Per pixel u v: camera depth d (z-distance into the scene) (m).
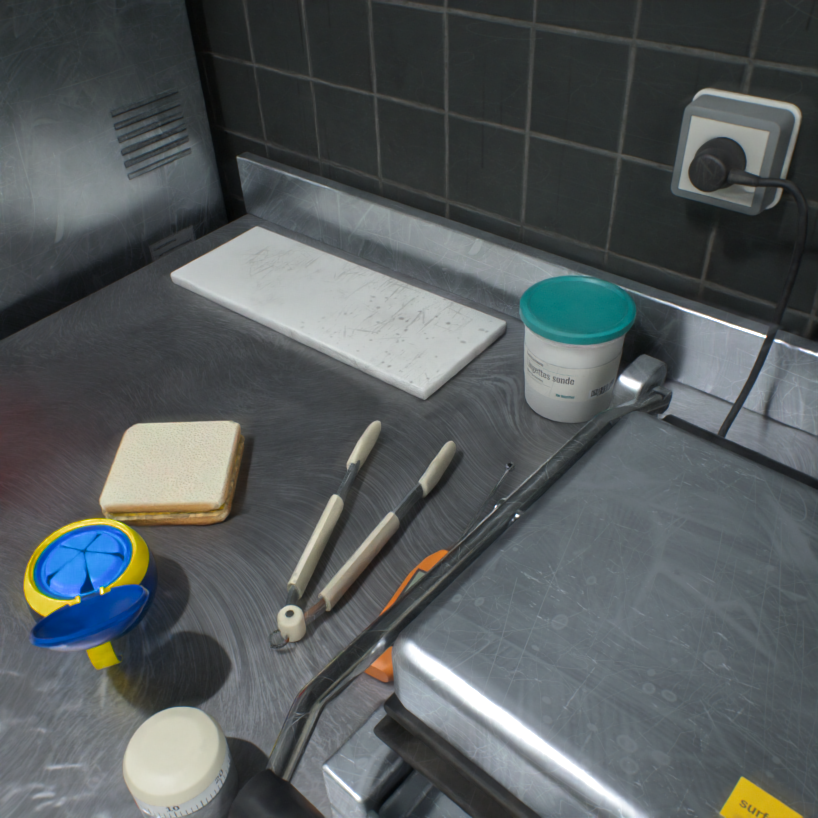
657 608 0.407
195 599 0.657
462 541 0.457
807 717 0.359
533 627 0.402
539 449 0.768
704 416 0.791
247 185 1.135
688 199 0.747
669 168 0.744
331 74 0.956
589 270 0.843
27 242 0.975
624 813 0.335
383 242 1.012
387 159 0.968
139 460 0.745
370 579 0.663
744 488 0.465
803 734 0.354
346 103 0.964
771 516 0.448
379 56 0.895
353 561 0.650
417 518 0.711
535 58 0.774
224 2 1.011
